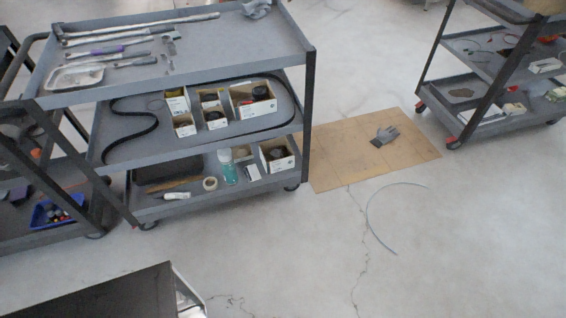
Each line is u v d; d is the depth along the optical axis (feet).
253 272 4.519
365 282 4.416
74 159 3.306
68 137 6.406
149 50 3.353
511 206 5.247
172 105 4.105
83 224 4.245
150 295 2.687
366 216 5.131
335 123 6.629
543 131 6.458
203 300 4.009
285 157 4.739
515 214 5.143
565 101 6.094
